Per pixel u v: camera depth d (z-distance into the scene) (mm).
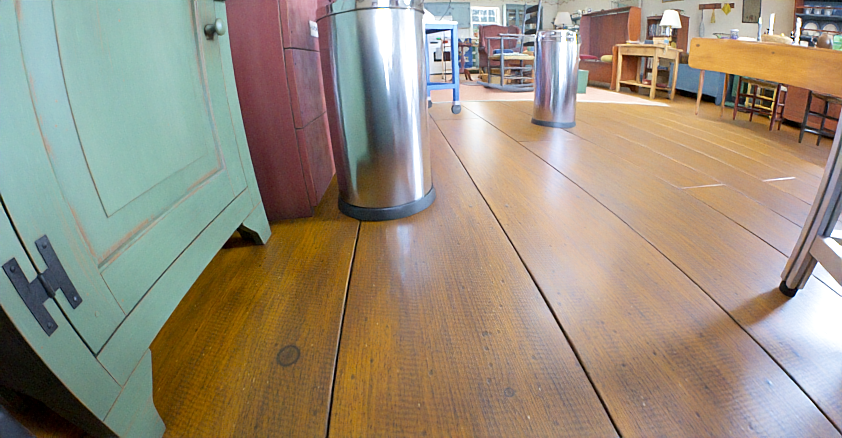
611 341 377
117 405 198
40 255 150
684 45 4282
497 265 559
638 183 877
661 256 536
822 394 197
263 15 546
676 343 349
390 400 328
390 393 336
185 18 362
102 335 206
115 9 220
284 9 548
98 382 184
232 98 530
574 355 367
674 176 925
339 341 417
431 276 540
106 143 237
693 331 361
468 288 506
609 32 4624
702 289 437
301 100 658
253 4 532
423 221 722
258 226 629
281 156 688
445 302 479
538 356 373
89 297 199
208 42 430
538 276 521
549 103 1576
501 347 392
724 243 546
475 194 847
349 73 597
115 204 250
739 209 680
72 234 188
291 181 717
